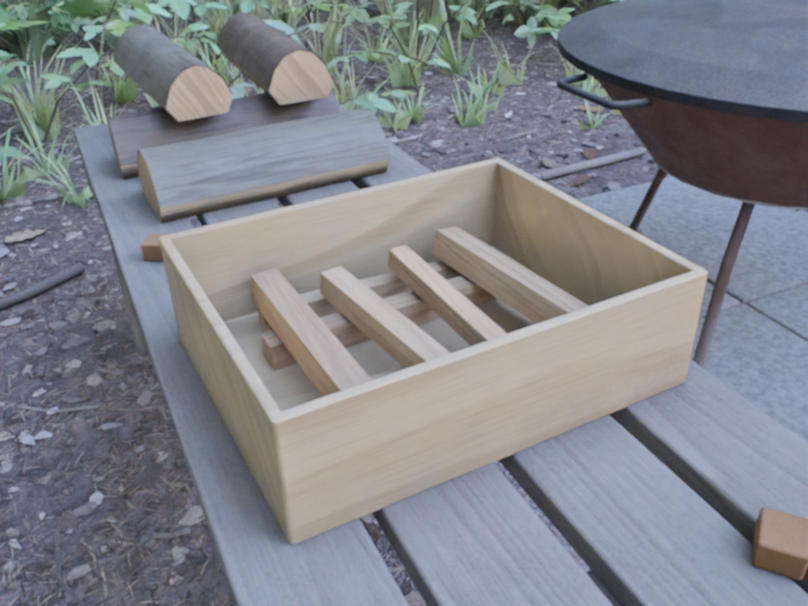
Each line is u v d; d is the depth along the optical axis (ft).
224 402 1.649
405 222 2.174
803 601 1.299
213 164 2.641
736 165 3.045
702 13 3.215
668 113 3.004
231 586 1.364
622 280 1.882
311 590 1.344
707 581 1.338
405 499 1.520
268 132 2.756
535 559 1.388
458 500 1.514
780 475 1.549
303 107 3.138
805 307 3.990
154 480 3.054
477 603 1.313
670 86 2.792
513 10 9.787
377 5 10.358
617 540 1.420
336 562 1.394
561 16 8.094
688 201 5.119
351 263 2.149
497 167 2.234
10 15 8.551
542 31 7.479
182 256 1.900
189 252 1.904
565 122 6.578
